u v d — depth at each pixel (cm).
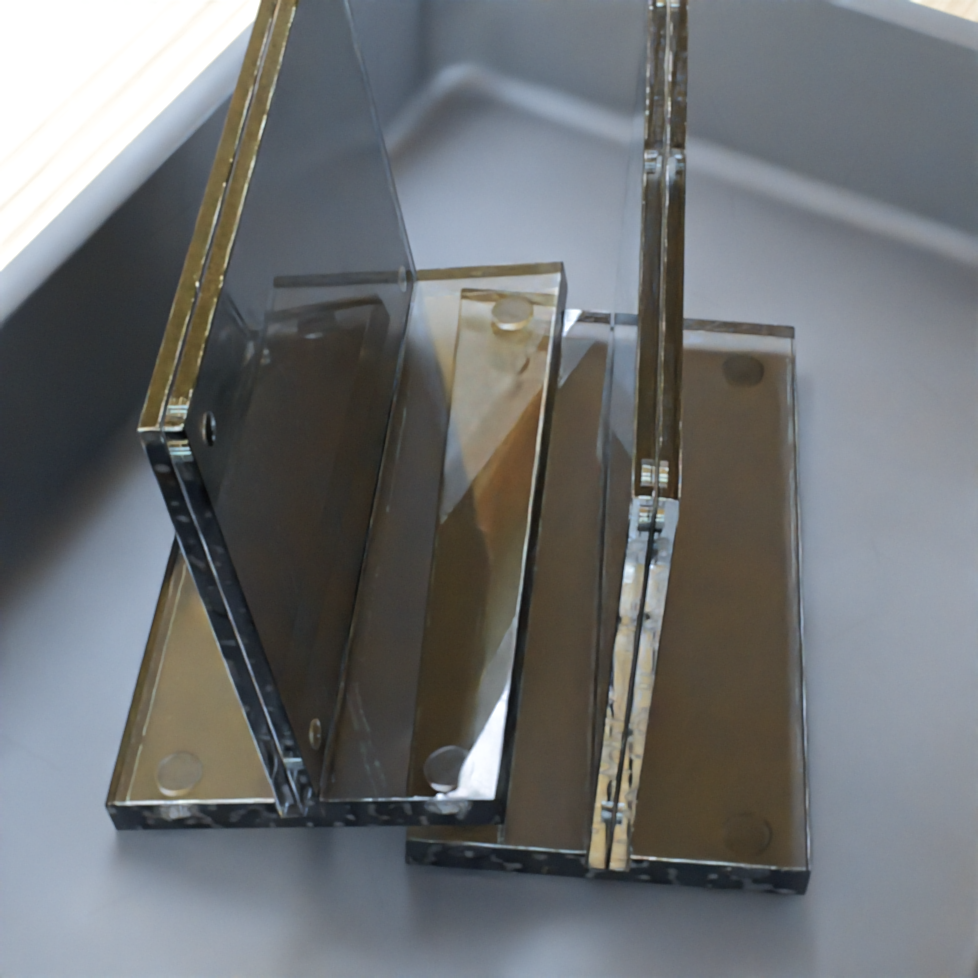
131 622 52.4
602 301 60.2
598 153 64.2
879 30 59.9
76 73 119.8
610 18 63.2
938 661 52.6
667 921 47.7
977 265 61.6
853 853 49.0
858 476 56.3
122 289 54.5
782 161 63.2
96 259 53.3
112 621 52.4
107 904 47.4
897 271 61.4
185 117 55.7
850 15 60.0
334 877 48.1
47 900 47.4
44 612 52.5
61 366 53.2
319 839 48.7
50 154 68.6
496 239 61.6
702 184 63.5
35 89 118.8
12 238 66.1
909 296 60.8
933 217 62.0
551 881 48.2
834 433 57.3
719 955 47.2
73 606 52.6
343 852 48.5
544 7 64.0
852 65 60.7
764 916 47.9
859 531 55.1
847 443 57.1
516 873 48.3
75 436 54.4
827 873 48.6
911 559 54.6
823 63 61.1
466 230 61.8
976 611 53.6
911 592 53.9
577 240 61.7
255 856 48.4
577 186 63.2
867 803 49.9
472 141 64.3
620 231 62.0
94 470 55.1
